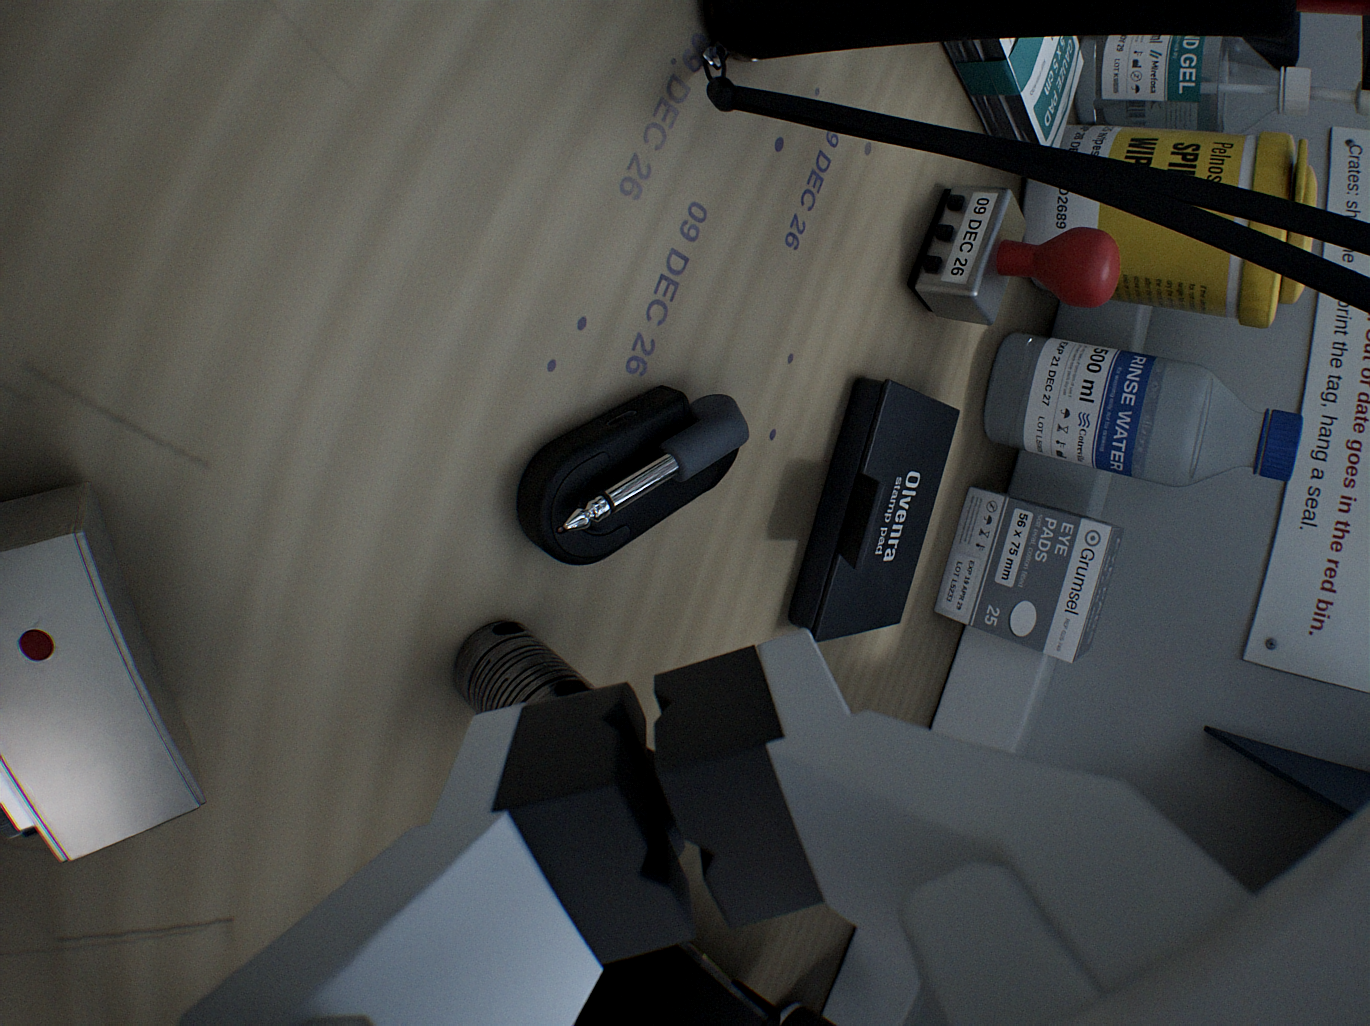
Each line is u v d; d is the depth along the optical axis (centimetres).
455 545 13.4
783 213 21.3
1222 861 32.5
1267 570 37.6
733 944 25.3
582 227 15.2
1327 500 37.1
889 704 34.9
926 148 12.2
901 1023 33.4
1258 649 36.2
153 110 7.0
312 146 9.6
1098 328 44.7
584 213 15.2
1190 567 40.3
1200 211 9.2
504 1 12.2
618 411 16.5
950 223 28.7
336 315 10.6
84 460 6.7
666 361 18.2
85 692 5.1
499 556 14.4
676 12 16.1
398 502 12.1
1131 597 41.4
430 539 12.8
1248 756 31.6
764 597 23.7
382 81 10.5
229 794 8.6
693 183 17.9
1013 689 39.2
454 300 12.7
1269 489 39.5
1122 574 42.2
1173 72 38.6
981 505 37.7
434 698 13.0
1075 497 41.7
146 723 5.9
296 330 9.9
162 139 7.3
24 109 5.2
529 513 14.1
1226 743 33.8
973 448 38.1
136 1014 5.4
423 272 12.0
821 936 33.5
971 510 37.9
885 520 26.9
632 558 18.1
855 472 25.2
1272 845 31.6
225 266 8.6
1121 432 33.6
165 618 7.9
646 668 19.0
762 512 22.9
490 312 13.5
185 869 7.4
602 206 15.6
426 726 12.8
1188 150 33.2
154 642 7.6
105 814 5.0
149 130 7.0
